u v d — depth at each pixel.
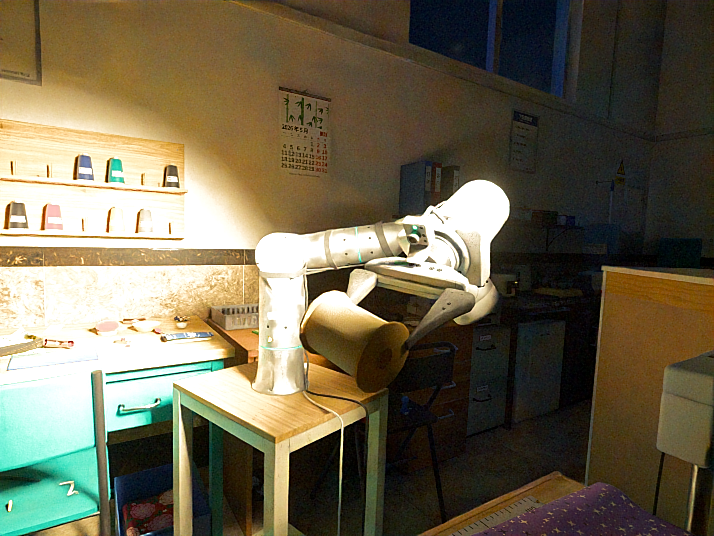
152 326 1.582
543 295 2.945
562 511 0.511
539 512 0.511
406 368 1.485
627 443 1.558
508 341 2.528
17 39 1.556
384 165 2.514
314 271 1.179
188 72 1.886
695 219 4.007
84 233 1.647
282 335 1.095
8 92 1.562
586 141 3.640
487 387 2.460
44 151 1.625
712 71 3.875
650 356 1.455
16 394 0.917
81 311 1.737
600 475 1.713
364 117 2.406
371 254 1.145
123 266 1.804
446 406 2.102
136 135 1.800
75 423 1.002
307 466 2.110
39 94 1.611
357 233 1.144
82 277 1.727
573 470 2.161
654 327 1.441
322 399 1.078
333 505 1.813
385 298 2.590
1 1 1.522
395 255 1.158
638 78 4.010
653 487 1.422
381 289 2.566
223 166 2.008
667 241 4.129
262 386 1.107
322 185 2.303
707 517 0.838
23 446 0.945
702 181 3.955
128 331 1.583
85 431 1.022
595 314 2.989
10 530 0.987
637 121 4.078
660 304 1.417
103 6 1.693
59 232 1.603
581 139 3.596
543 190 3.378
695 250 3.941
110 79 1.730
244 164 2.061
